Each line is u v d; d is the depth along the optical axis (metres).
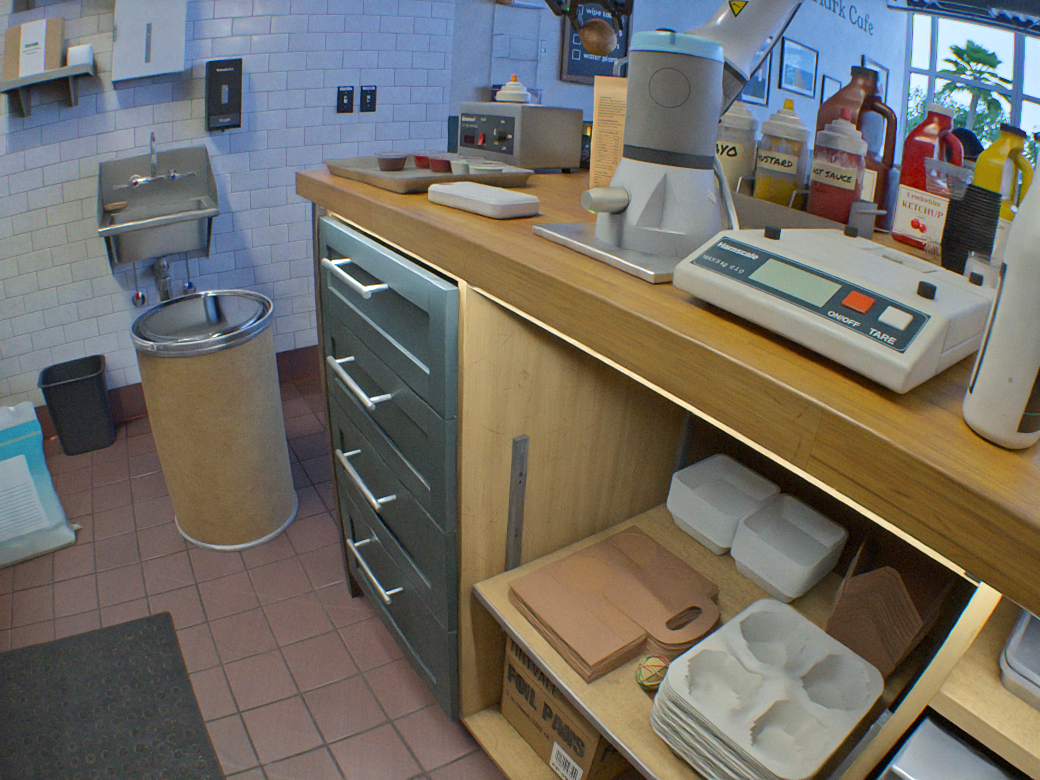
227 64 1.843
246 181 2.169
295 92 2.127
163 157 1.897
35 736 0.899
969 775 0.261
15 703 0.955
